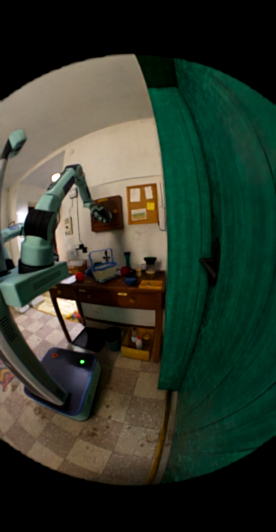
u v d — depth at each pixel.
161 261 1.120
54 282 0.452
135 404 0.600
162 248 1.086
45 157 1.032
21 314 1.651
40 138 0.635
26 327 1.357
